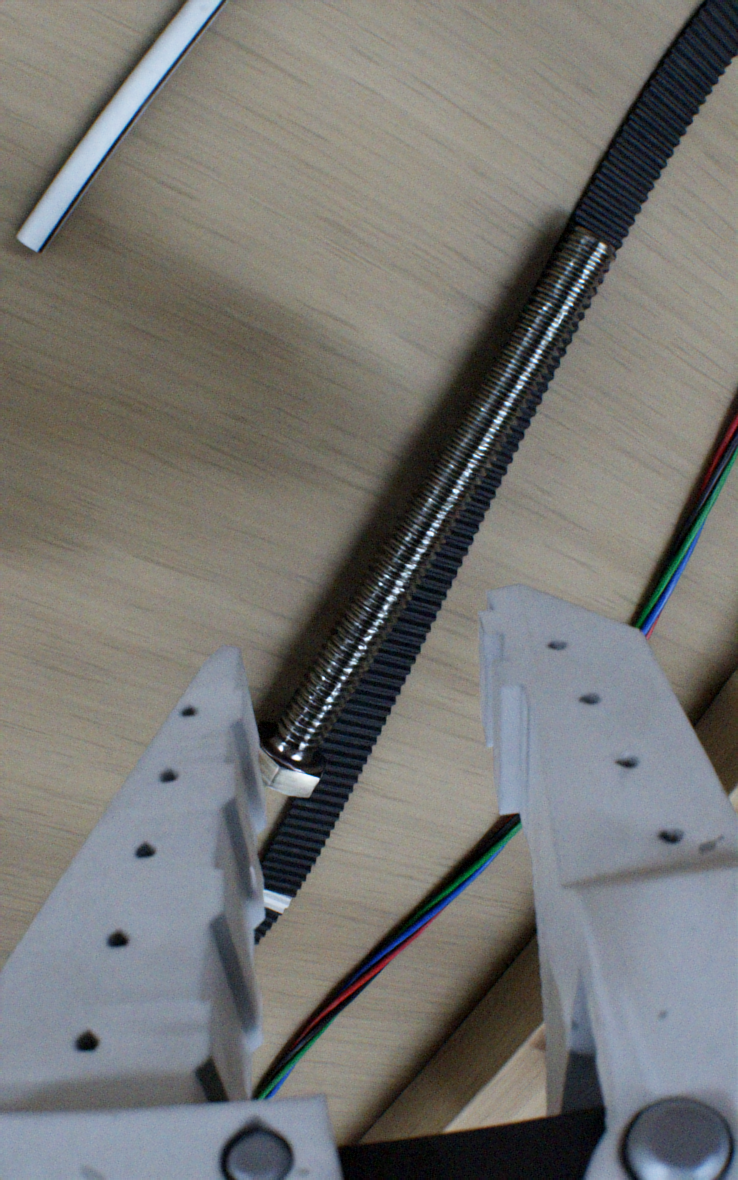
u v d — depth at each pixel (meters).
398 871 0.190
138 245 0.122
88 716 0.153
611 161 0.133
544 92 0.126
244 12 0.111
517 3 0.119
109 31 0.108
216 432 0.137
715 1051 0.053
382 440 0.145
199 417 0.136
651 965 0.059
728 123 0.136
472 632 0.167
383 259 0.132
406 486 0.150
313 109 0.120
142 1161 0.055
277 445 0.141
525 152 0.130
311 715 0.154
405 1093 0.227
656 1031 0.055
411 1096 0.225
